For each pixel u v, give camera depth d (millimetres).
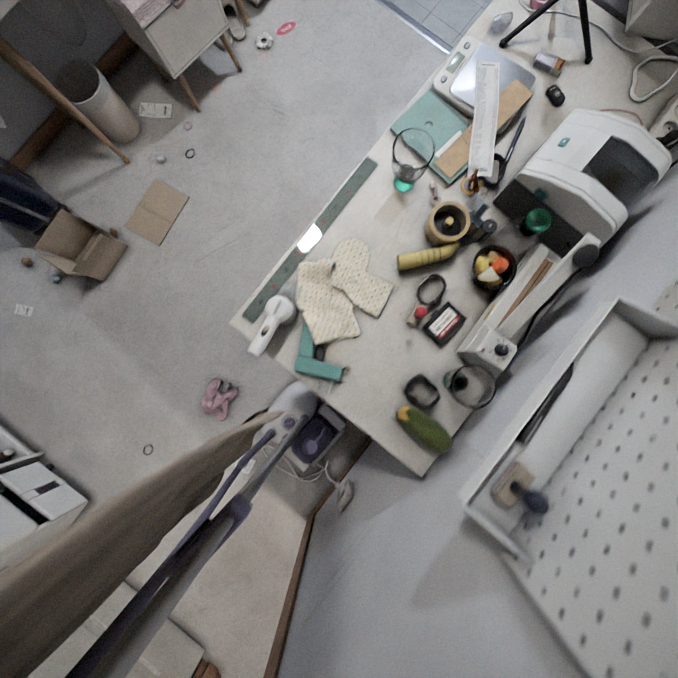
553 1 647
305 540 1133
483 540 420
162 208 1444
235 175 1460
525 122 707
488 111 675
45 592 142
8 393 1394
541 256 629
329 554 867
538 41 719
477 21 722
